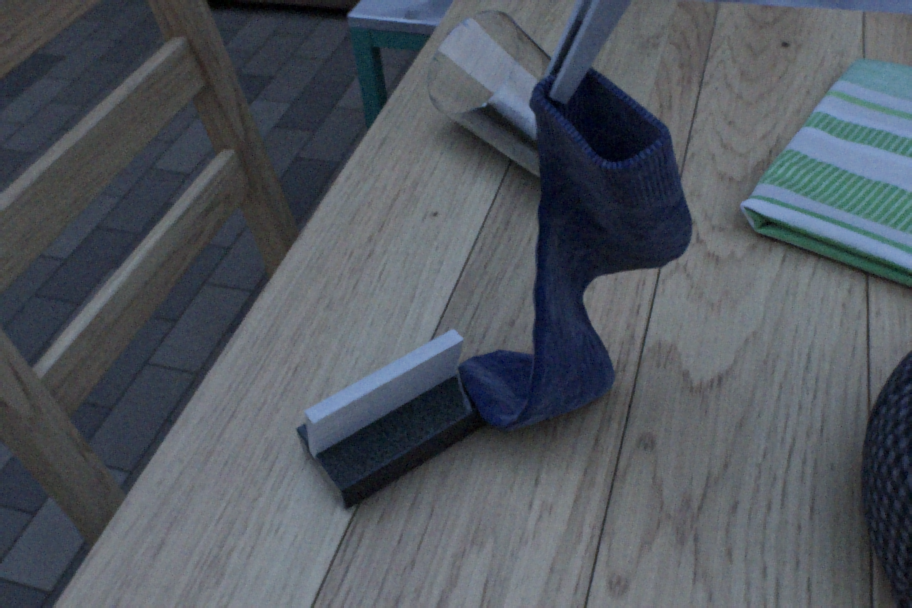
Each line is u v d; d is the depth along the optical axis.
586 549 0.435
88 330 0.722
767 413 0.486
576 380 0.465
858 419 0.478
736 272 0.567
